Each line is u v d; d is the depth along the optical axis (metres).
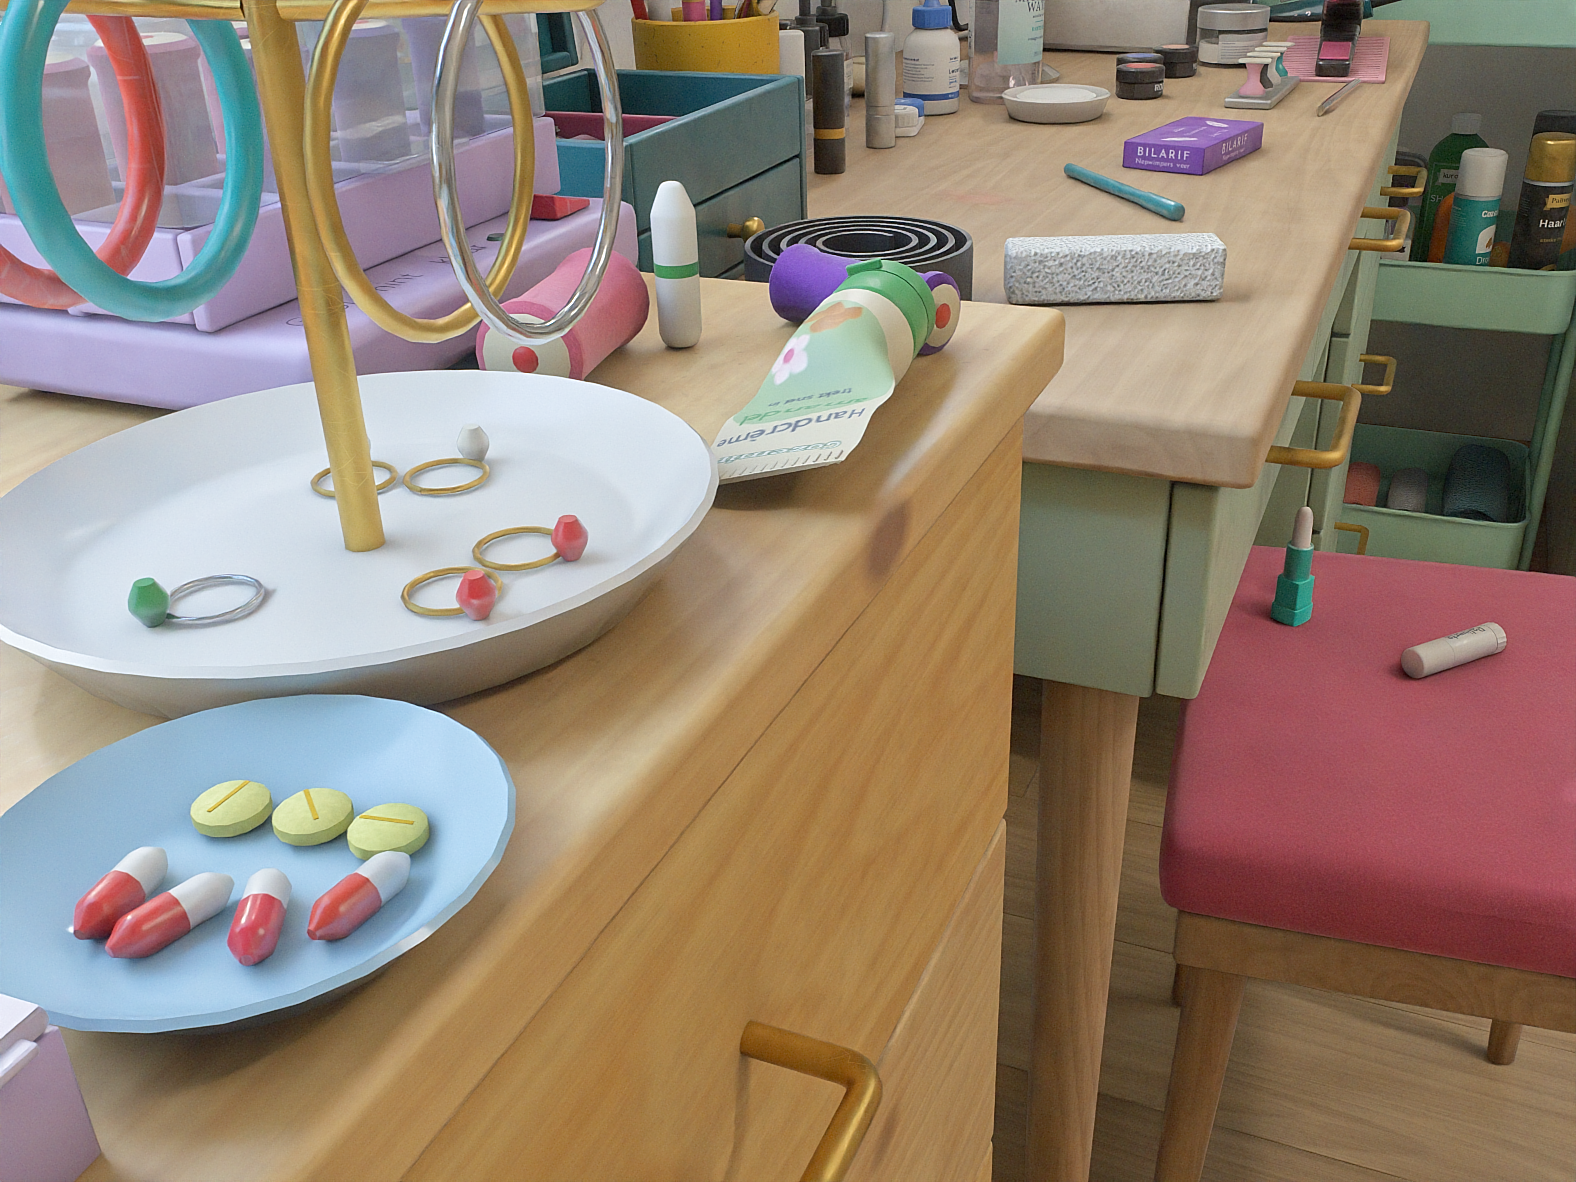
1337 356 1.308
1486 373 2.261
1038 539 0.591
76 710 0.280
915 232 0.662
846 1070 0.334
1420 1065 1.249
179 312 0.305
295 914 0.219
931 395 0.419
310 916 0.211
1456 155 1.819
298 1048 0.200
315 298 0.294
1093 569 0.587
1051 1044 0.719
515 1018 0.225
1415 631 0.997
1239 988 0.882
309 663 0.250
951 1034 0.545
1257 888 0.809
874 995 0.442
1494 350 2.242
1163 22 1.313
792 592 0.314
